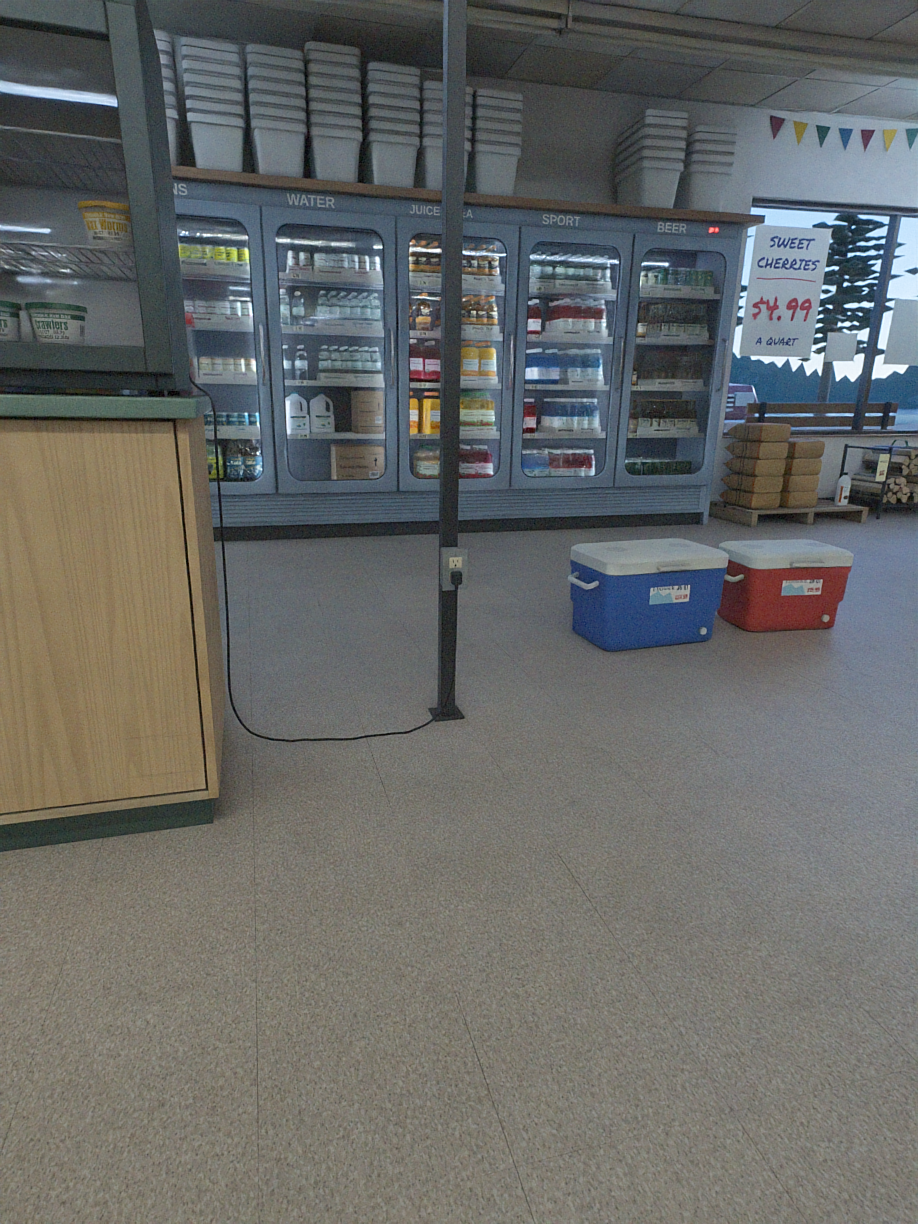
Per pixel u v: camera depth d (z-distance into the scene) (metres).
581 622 2.890
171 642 1.450
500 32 4.218
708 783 1.829
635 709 2.253
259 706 2.239
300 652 2.709
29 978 1.208
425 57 4.533
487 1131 0.967
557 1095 1.016
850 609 3.357
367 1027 1.117
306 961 1.243
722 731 2.115
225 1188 0.898
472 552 4.472
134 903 1.380
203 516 1.623
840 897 1.425
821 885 1.458
